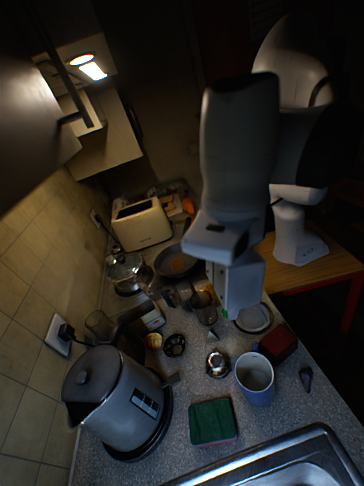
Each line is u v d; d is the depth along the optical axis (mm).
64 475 459
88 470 471
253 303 308
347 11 1385
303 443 405
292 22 375
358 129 236
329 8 1357
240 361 469
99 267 998
